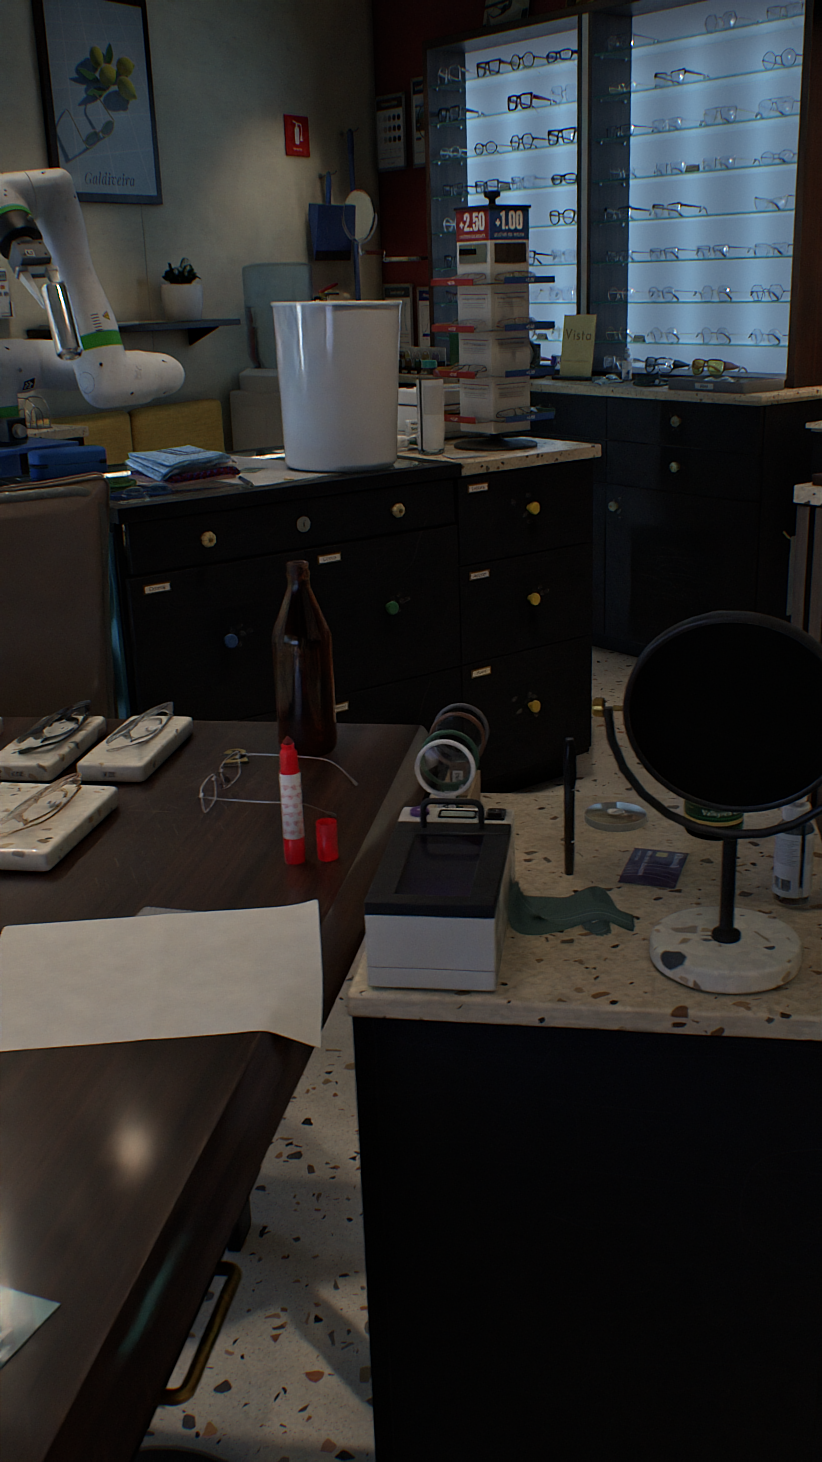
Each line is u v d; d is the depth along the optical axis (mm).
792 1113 1091
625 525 4647
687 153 4623
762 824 1429
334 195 5752
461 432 3639
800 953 1116
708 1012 1073
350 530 3017
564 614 3485
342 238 5744
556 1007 1091
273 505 2881
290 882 1301
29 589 2125
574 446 3404
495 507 3261
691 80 4548
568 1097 1118
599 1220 1150
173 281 4951
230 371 5389
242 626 2902
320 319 2930
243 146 5263
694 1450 1210
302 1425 1635
